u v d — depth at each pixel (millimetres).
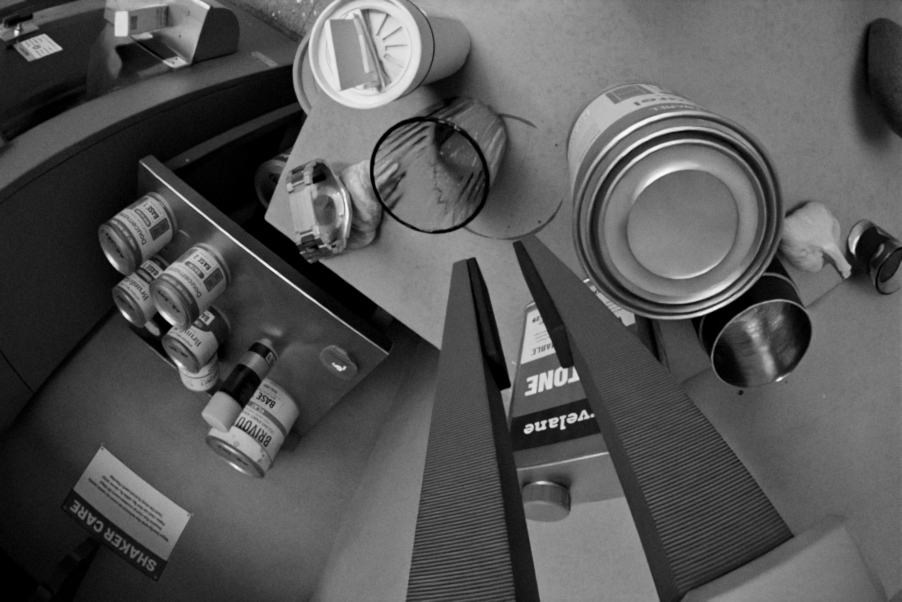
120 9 503
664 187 139
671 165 132
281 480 902
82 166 407
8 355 389
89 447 604
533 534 406
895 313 164
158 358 841
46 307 475
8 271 329
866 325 191
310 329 654
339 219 275
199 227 561
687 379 361
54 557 404
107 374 719
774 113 177
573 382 239
